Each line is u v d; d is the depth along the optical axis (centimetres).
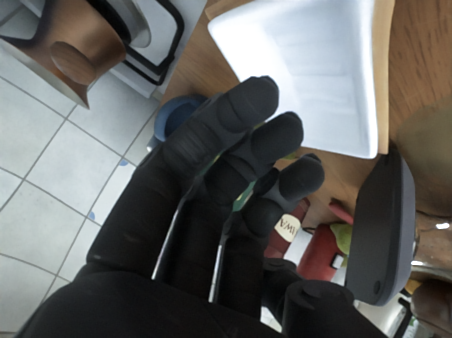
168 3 19.3
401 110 13.8
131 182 6.2
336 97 13.7
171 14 20.0
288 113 8.0
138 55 27.4
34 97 34.5
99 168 41.7
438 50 9.6
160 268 6.5
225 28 10.8
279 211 9.3
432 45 9.6
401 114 14.1
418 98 12.2
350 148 14.6
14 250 35.1
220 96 6.8
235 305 7.0
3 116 32.9
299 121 7.8
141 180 6.2
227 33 11.2
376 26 7.5
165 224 6.1
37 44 20.2
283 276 8.5
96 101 39.8
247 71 13.4
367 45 7.4
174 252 6.7
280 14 9.7
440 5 8.6
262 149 8.1
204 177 8.8
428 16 8.9
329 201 37.5
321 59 11.8
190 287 6.1
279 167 36.4
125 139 43.6
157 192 6.2
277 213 9.3
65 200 38.9
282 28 11.1
